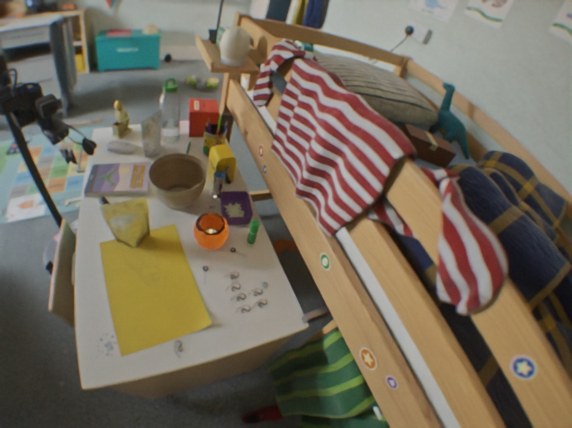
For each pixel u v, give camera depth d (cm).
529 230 38.3
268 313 59.2
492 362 33.4
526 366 20.5
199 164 71.9
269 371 109.8
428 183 32.3
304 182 52.1
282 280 66.0
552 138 73.2
